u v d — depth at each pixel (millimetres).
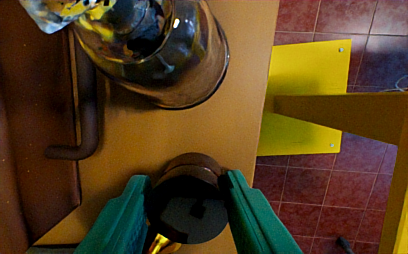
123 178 137
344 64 781
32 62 90
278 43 789
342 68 785
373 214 961
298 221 1000
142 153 131
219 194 89
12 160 88
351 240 1011
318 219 991
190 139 126
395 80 796
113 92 121
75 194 134
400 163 110
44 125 101
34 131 96
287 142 881
